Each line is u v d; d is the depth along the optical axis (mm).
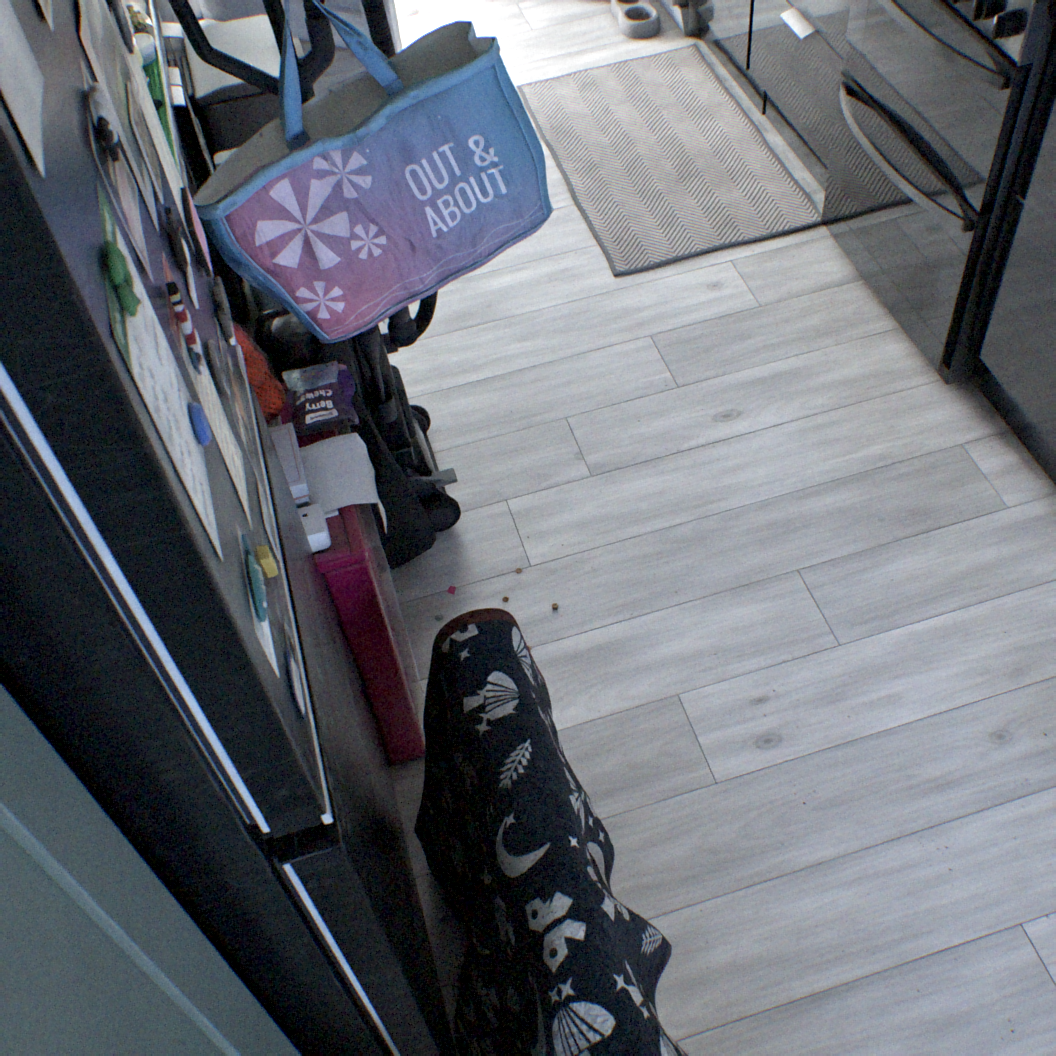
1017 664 2149
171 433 668
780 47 2990
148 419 612
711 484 2484
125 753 793
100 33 837
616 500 2477
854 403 2603
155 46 2009
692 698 2158
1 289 513
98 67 769
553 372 2743
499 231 1871
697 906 1910
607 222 3083
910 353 2689
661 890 1932
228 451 926
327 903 1050
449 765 1534
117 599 696
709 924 1890
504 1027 1490
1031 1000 1778
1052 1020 1757
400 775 2105
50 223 505
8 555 629
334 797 1013
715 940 1873
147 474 615
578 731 2133
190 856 918
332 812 997
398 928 1305
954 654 2173
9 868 593
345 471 1746
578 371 2738
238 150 1824
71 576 654
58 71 628
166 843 894
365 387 2233
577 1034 1193
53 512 625
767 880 1930
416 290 1899
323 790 944
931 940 1846
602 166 3247
